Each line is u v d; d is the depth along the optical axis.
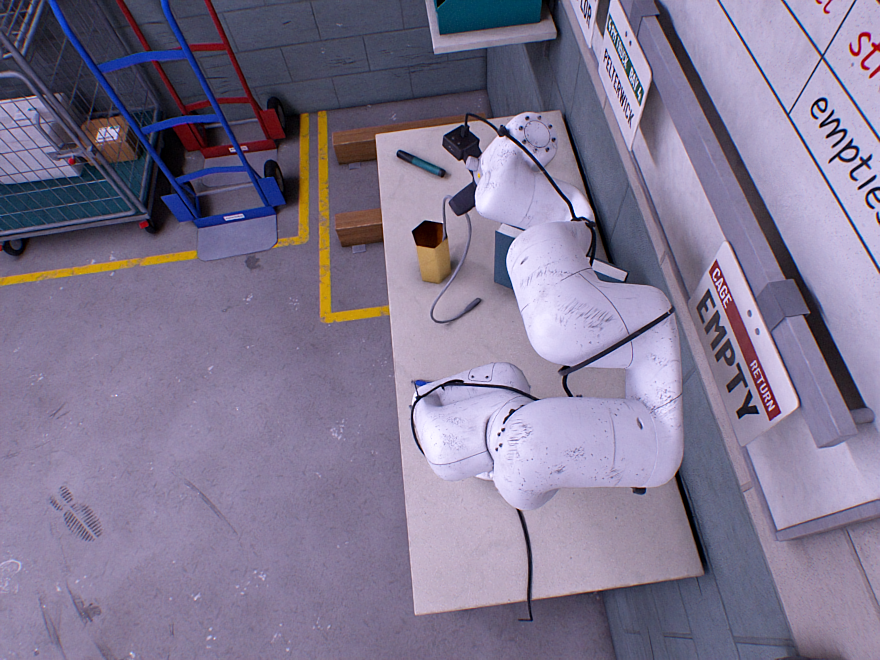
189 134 2.723
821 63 0.500
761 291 0.561
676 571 0.935
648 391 0.525
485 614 1.808
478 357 1.144
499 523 0.989
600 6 1.045
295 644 1.799
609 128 1.149
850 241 0.495
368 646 1.784
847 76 0.471
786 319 0.529
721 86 0.671
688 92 0.680
